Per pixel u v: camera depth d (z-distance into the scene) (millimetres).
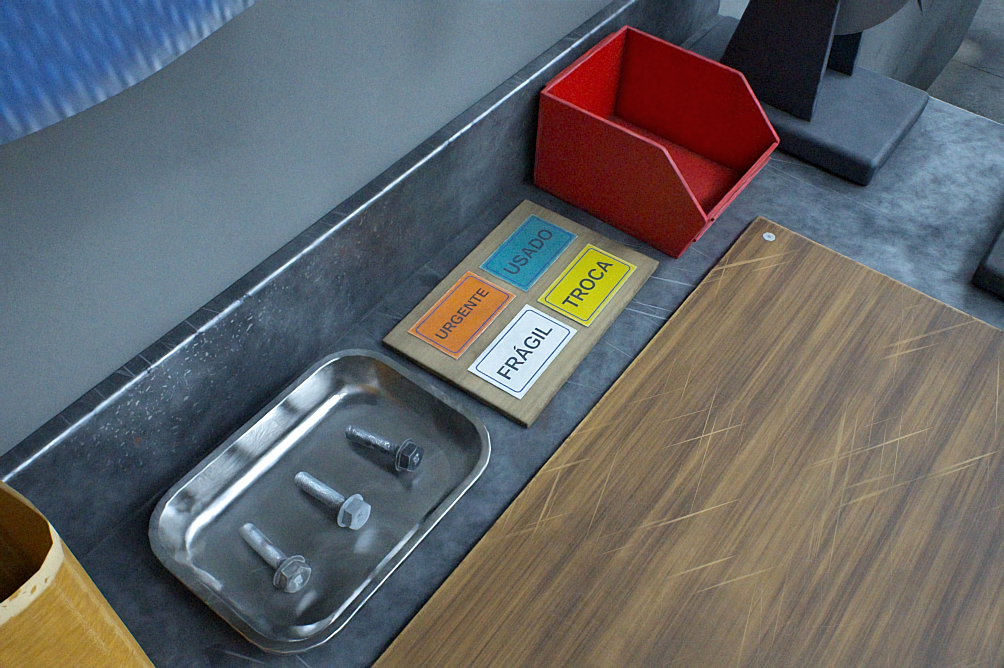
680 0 676
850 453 466
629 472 455
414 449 444
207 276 415
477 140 531
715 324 522
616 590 414
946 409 487
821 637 402
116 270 368
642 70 612
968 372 504
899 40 1593
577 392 494
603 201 572
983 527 441
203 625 403
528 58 557
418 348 505
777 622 406
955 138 654
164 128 353
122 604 409
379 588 394
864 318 528
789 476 456
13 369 350
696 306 530
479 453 440
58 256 341
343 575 419
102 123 328
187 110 358
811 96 612
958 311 534
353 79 431
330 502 431
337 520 423
